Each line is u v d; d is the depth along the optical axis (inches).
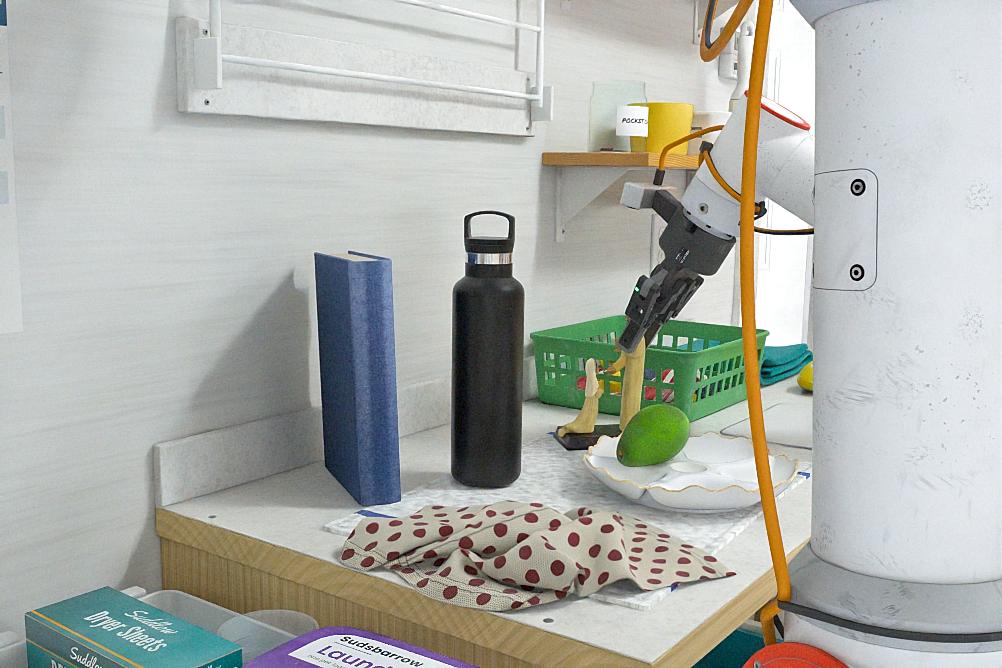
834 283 17.60
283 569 34.96
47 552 35.45
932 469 16.72
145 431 38.22
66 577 36.15
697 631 29.17
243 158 40.63
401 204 48.53
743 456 43.65
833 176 17.50
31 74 33.20
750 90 17.49
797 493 41.70
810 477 43.98
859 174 16.98
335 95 43.40
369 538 33.72
